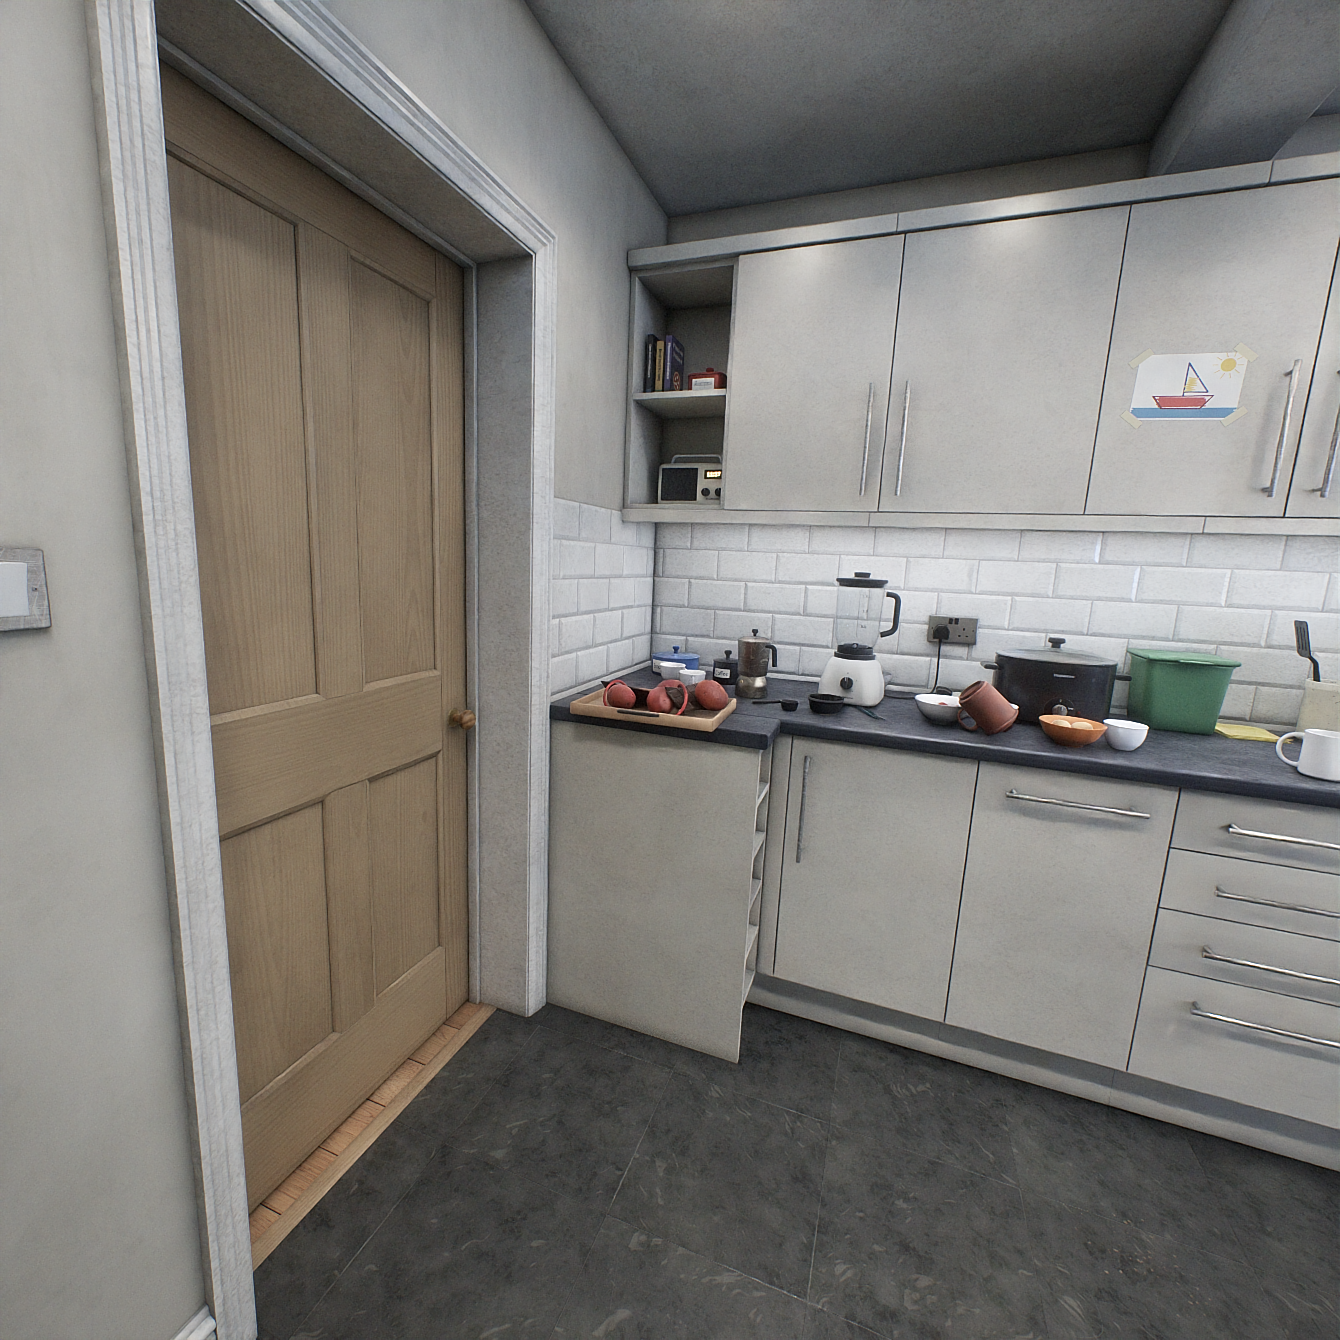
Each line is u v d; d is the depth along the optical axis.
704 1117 1.515
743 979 1.644
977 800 1.544
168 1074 0.876
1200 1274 1.218
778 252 1.786
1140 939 1.461
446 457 1.552
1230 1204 1.358
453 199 1.260
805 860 1.722
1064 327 1.576
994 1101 1.597
